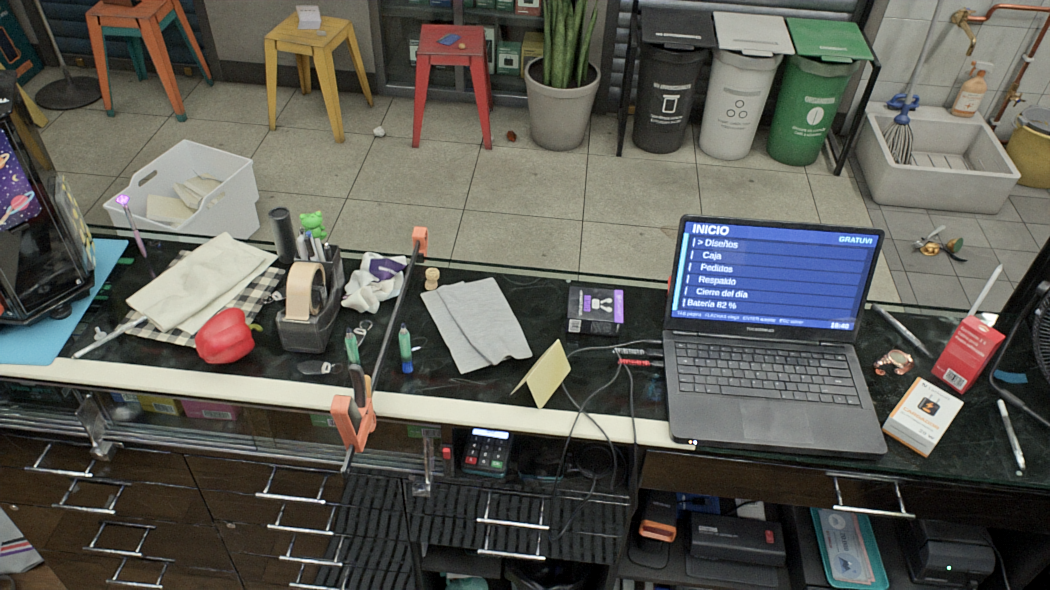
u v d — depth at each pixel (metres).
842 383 1.238
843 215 3.258
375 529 1.449
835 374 1.252
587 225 3.143
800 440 1.152
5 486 1.486
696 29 3.231
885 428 1.187
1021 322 1.251
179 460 1.355
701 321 1.292
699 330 1.300
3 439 1.368
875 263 1.230
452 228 3.096
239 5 3.604
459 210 3.185
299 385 1.217
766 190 3.372
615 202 3.266
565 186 3.338
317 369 1.235
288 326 1.227
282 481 1.366
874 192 3.331
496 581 1.937
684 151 3.578
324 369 1.239
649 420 1.191
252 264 1.403
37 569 1.999
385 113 3.730
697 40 3.154
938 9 3.146
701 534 1.533
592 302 1.329
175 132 3.537
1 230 1.141
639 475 1.252
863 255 1.224
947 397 1.201
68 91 3.700
